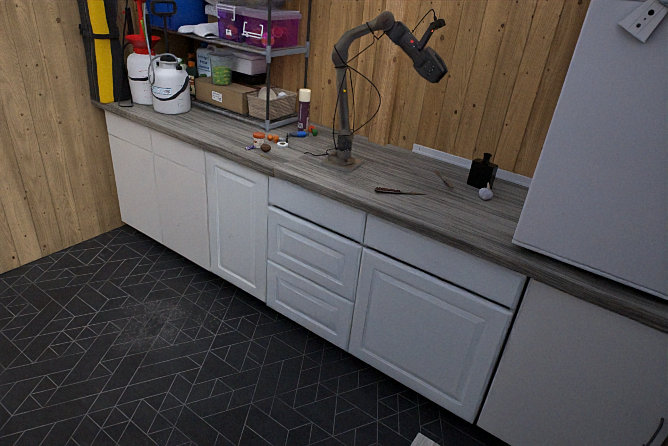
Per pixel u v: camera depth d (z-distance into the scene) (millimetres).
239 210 2272
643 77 1176
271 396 2040
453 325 1769
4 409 1867
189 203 2499
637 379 1433
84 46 2496
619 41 1178
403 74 2210
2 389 1947
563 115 1314
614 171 1290
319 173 1972
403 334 1936
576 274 1457
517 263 1501
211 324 2400
